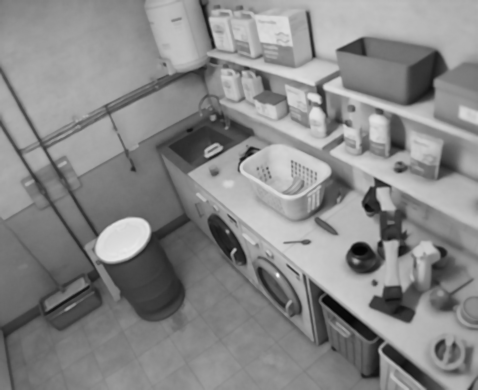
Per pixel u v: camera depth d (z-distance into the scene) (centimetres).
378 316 156.2
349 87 153.0
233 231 262.5
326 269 183.4
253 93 233.8
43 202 281.2
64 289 308.5
